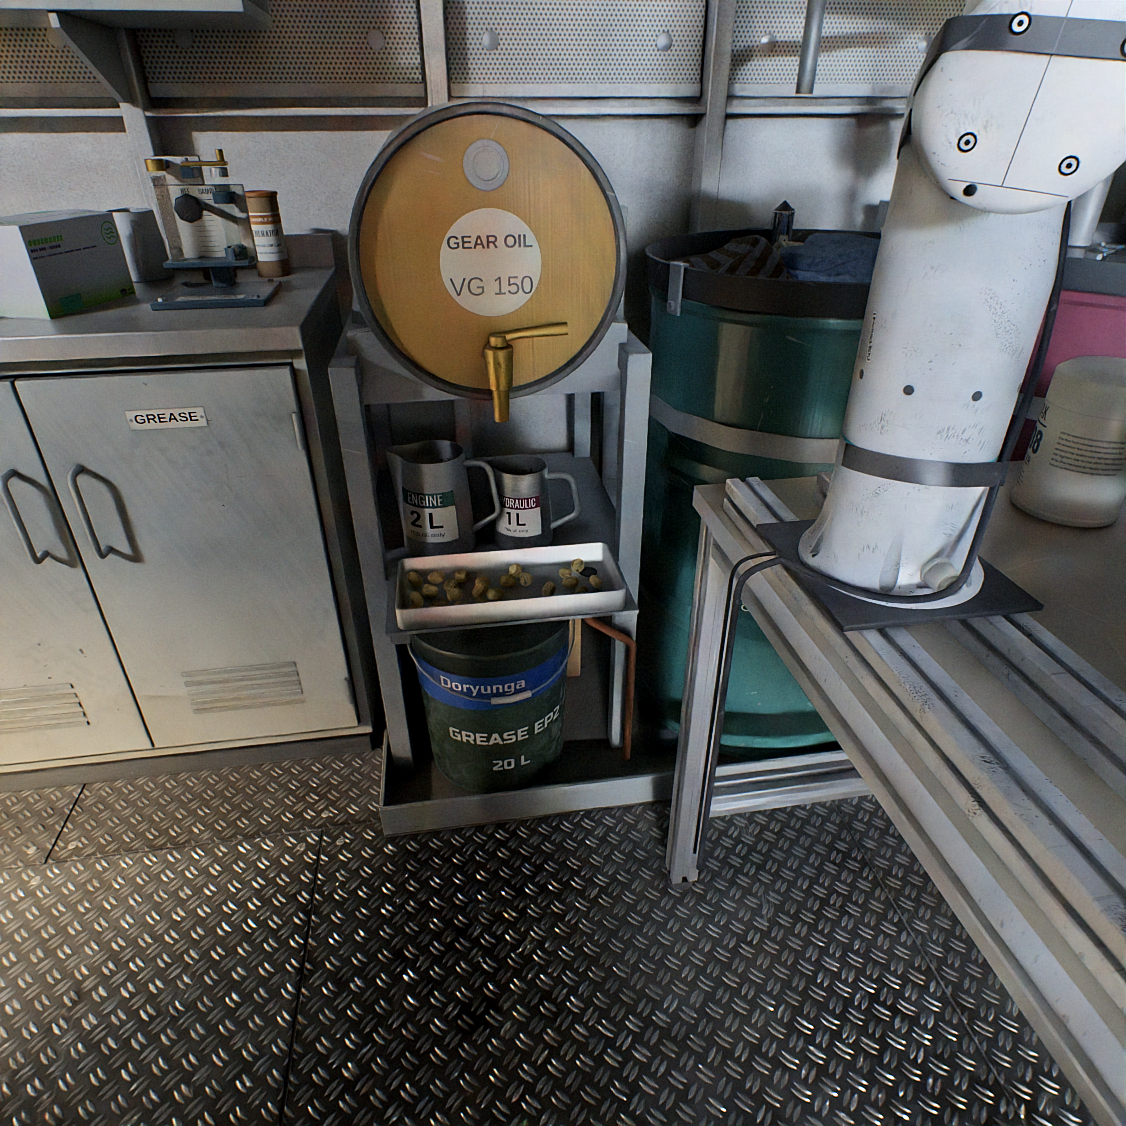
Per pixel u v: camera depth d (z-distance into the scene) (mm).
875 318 573
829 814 1429
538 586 1244
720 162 1534
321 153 1477
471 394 1096
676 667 1521
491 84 1435
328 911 1258
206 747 1454
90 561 1204
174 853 1360
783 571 739
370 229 979
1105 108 398
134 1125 991
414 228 987
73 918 1249
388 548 1375
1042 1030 441
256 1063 1055
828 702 678
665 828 1402
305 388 1135
